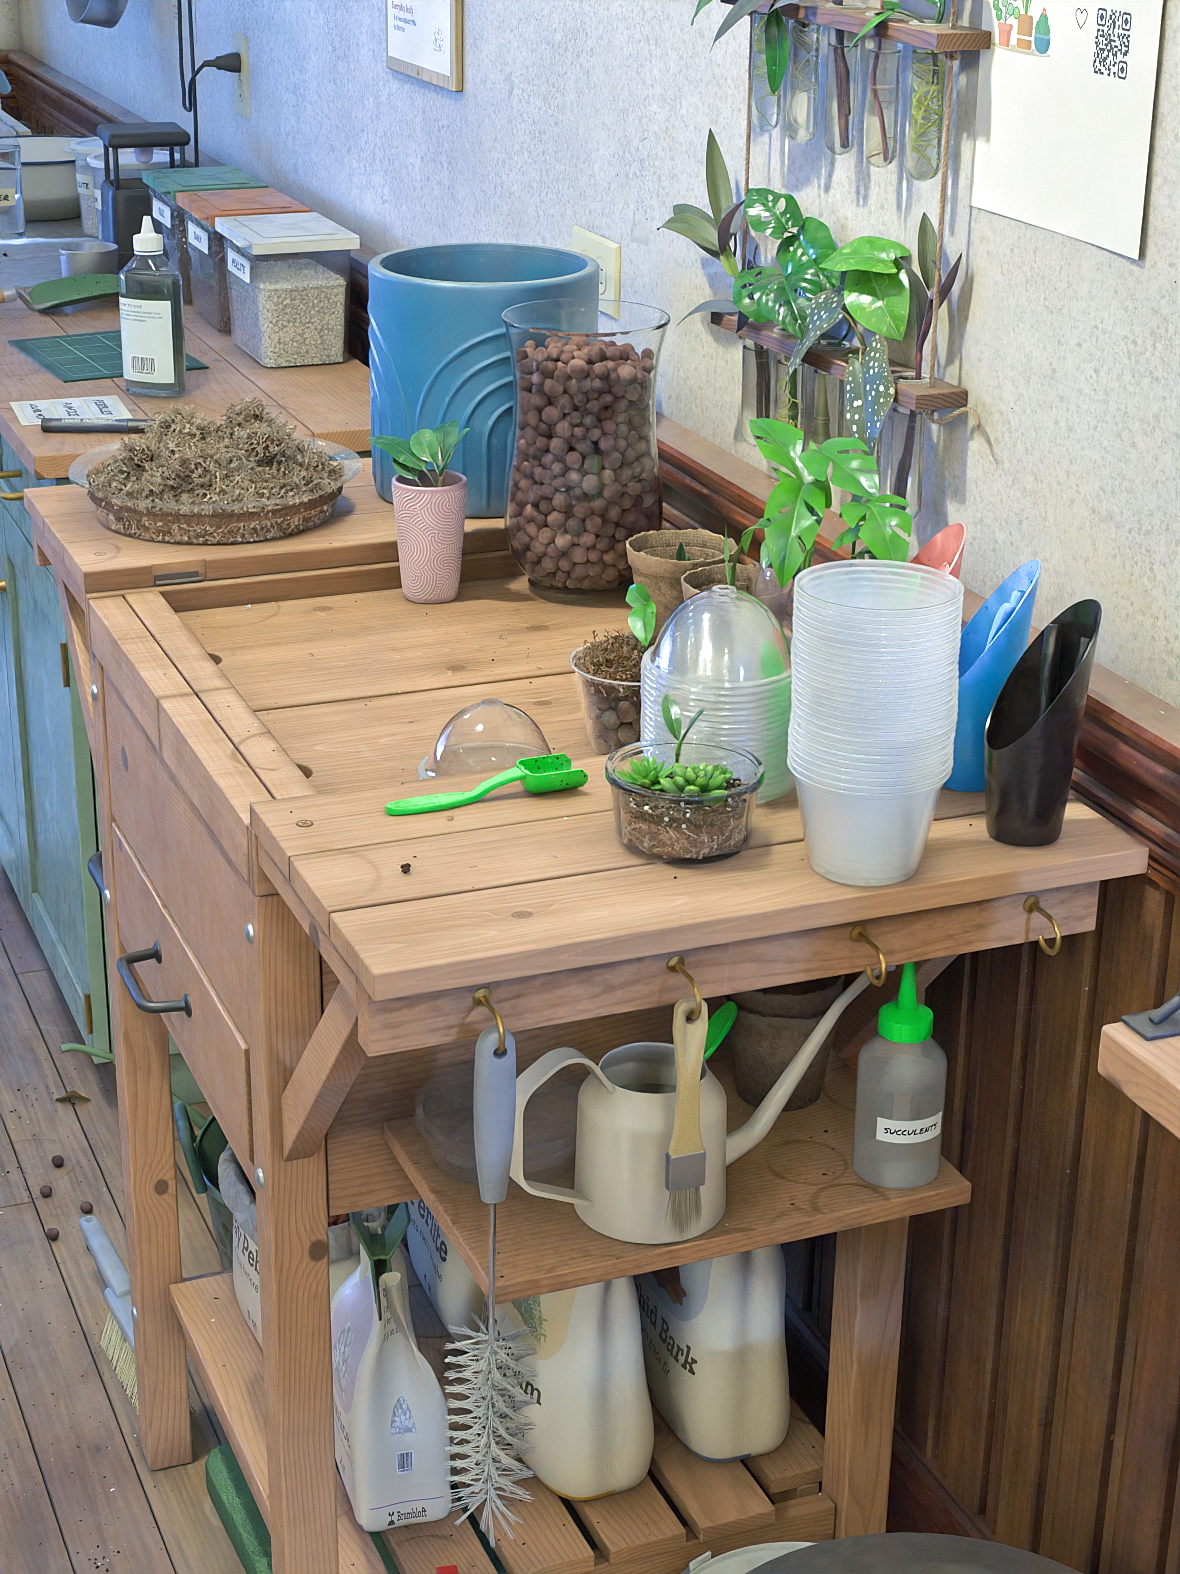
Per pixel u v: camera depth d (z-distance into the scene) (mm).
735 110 2099
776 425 1824
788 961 1516
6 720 3214
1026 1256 1865
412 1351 1935
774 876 1517
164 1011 1878
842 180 1943
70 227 3880
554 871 1517
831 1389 2012
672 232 2249
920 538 1902
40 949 3369
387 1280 1917
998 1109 1874
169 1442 2343
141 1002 1880
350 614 2084
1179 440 1578
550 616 2086
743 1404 2026
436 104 2791
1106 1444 1801
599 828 1579
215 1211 2517
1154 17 1538
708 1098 1582
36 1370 2493
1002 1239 1900
